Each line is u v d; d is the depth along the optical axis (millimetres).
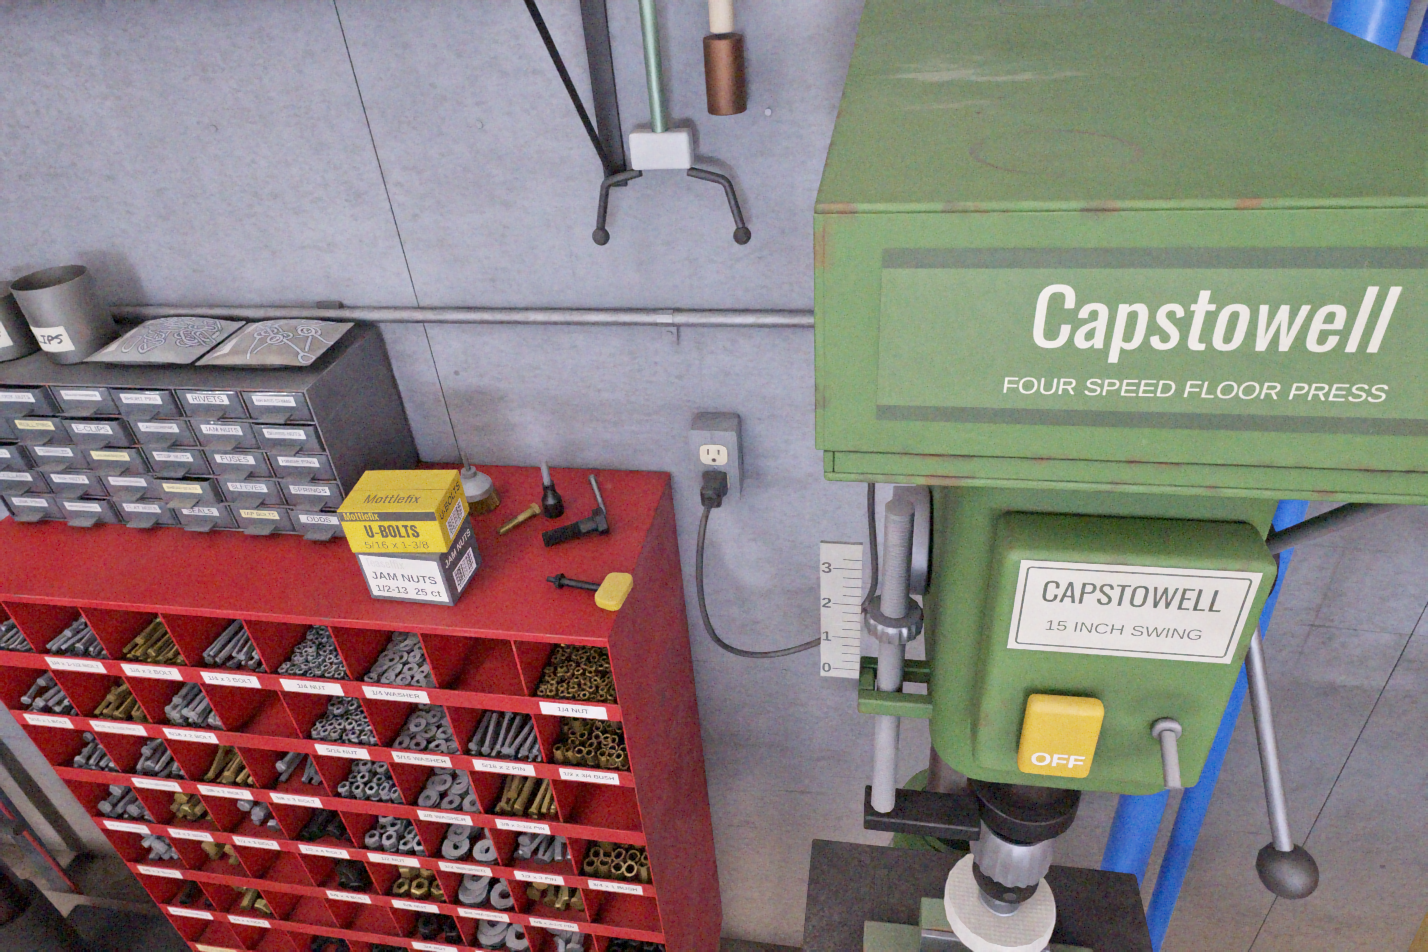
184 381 1005
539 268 1028
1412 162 287
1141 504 374
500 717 1152
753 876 1667
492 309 1057
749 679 1363
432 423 1182
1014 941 646
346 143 980
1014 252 289
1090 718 389
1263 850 557
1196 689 387
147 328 1053
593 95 899
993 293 298
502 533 1069
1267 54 431
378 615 967
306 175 1009
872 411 332
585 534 1049
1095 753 420
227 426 1017
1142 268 285
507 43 892
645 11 800
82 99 1002
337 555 1059
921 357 316
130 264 1117
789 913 1719
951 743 488
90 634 1120
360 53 922
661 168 876
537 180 968
